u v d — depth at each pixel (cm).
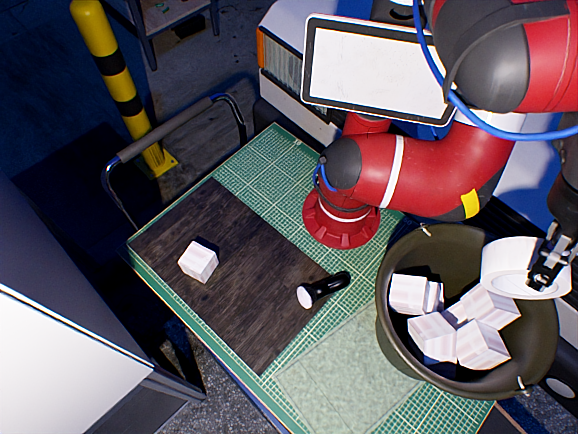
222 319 89.7
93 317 64.2
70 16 269.8
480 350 68.3
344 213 89.5
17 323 41.3
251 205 104.3
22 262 50.2
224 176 108.7
